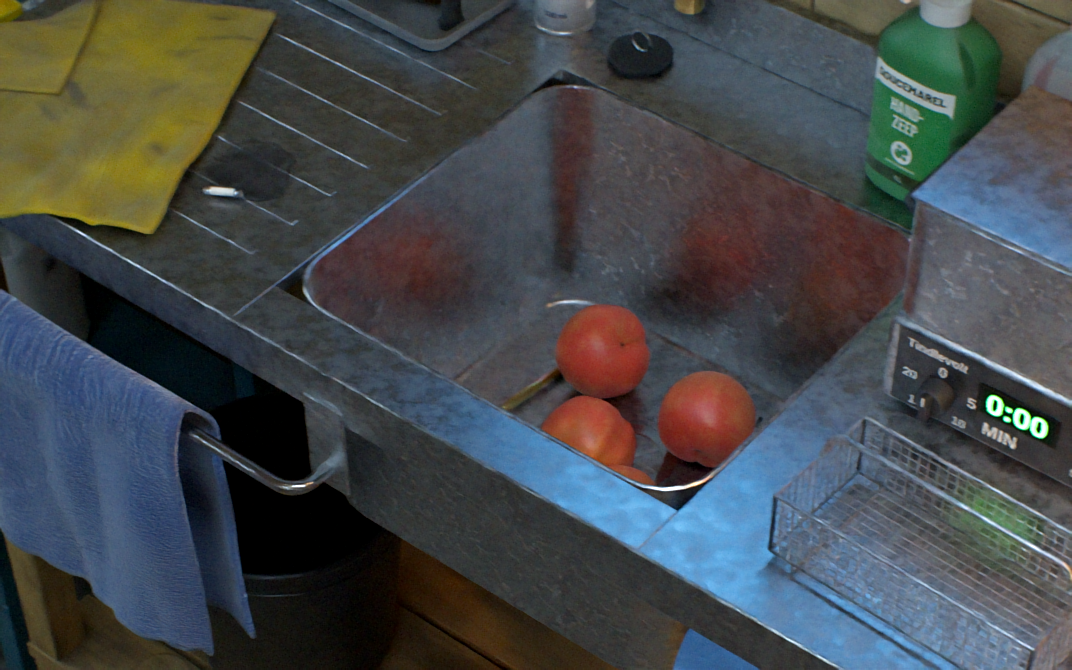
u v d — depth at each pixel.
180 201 1.952
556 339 2.178
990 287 1.630
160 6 2.139
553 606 1.907
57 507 2.099
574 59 2.083
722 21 2.066
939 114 1.849
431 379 1.798
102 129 2.013
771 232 2.008
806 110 2.025
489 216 2.072
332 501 2.571
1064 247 1.590
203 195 1.957
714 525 1.688
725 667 1.734
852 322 2.004
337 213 1.938
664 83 2.055
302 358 1.813
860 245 1.949
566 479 1.722
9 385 2.010
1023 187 1.635
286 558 2.631
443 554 1.974
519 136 2.056
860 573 1.643
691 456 2.035
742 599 1.639
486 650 2.551
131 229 1.915
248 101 2.044
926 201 1.626
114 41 2.108
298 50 2.098
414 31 2.073
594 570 1.715
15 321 1.978
